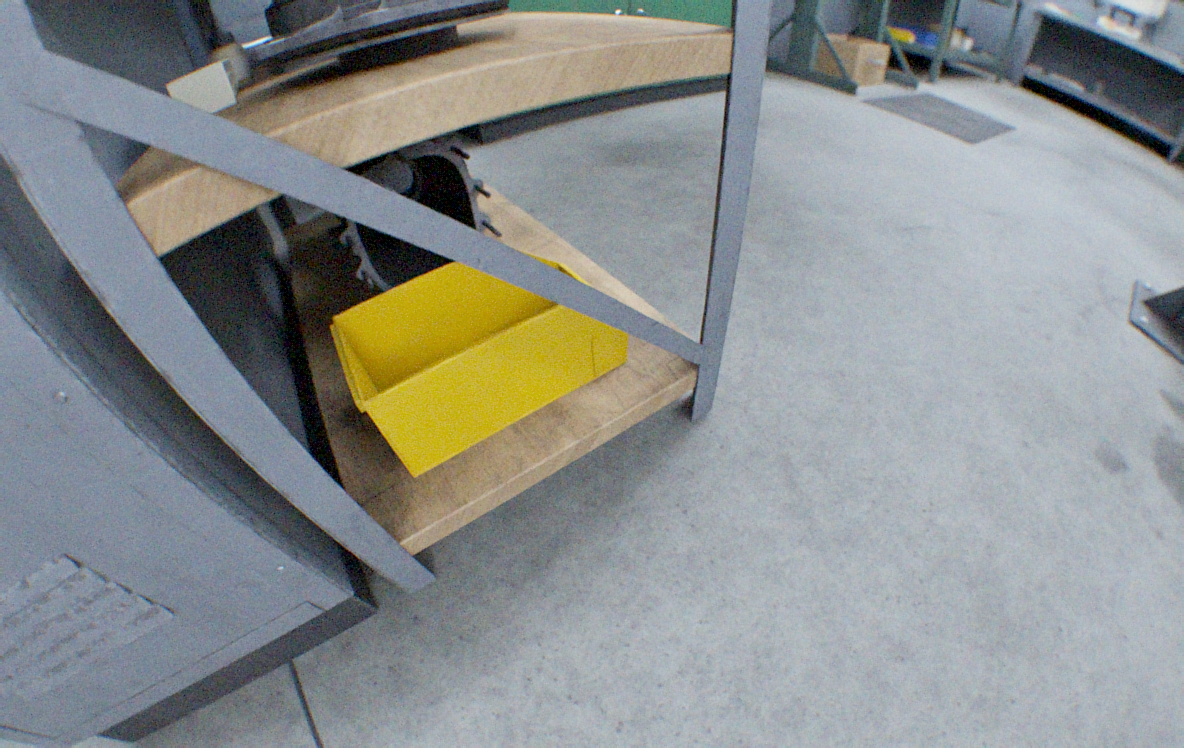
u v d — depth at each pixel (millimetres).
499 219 811
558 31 292
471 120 219
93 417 156
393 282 620
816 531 504
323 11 349
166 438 206
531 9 1138
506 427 496
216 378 207
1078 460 532
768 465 568
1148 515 452
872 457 566
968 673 373
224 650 310
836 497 532
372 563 391
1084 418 583
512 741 366
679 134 1381
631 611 455
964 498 514
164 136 127
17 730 167
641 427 614
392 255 695
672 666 415
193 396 202
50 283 134
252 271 590
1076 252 957
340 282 707
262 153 161
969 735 329
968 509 503
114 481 180
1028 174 1353
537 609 458
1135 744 265
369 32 211
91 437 159
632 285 822
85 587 186
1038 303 790
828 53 2023
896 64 2915
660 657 422
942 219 1021
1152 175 1784
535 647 430
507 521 528
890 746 338
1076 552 440
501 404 468
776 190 1089
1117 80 2554
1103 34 2146
